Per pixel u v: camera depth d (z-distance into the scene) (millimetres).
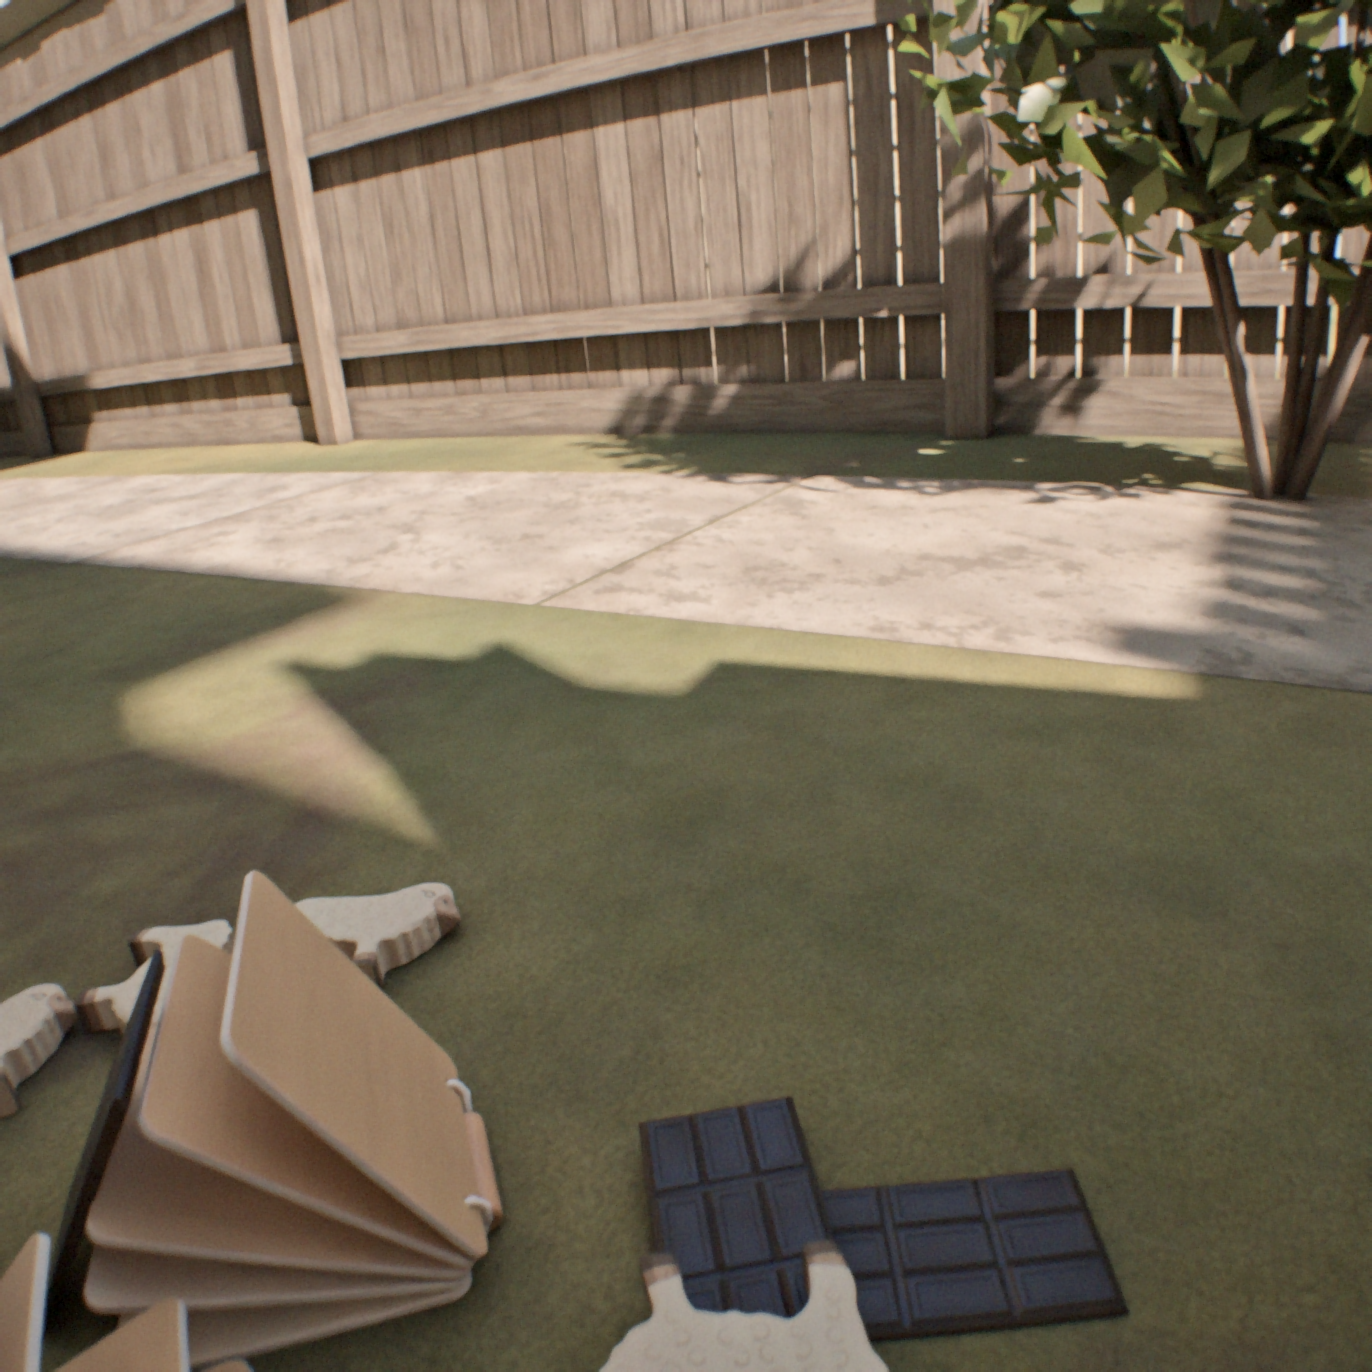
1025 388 2296
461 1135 447
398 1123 398
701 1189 419
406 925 609
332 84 3007
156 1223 347
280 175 3093
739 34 2293
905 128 2234
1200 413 2121
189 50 3264
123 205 3662
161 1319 315
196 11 3123
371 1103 389
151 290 3819
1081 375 2243
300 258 3176
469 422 3186
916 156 2246
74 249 4000
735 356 2667
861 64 2226
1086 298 2135
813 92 2305
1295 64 1150
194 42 3239
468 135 2828
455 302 3073
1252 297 1965
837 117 2301
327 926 613
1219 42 1184
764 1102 458
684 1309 345
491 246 2930
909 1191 419
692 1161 431
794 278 2505
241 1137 353
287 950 411
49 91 3670
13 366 4351
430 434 3290
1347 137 1178
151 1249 338
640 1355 330
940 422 2428
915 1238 397
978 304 2188
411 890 645
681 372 2777
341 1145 348
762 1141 438
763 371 2642
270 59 2943
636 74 2481
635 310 2715
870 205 2342
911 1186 421
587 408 2938
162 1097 340
